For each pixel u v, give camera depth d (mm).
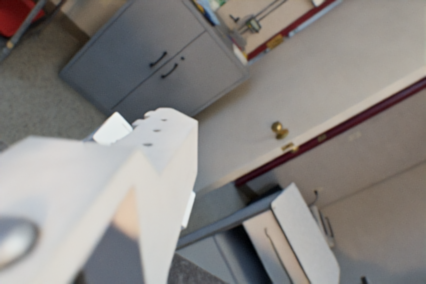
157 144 64
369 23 1429
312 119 1246
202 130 1899
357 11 1585
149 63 1652
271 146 1314
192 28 1520
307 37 1782
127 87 1753
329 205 3085
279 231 1015
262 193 3009
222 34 1613
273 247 1000
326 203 3092
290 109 1403
